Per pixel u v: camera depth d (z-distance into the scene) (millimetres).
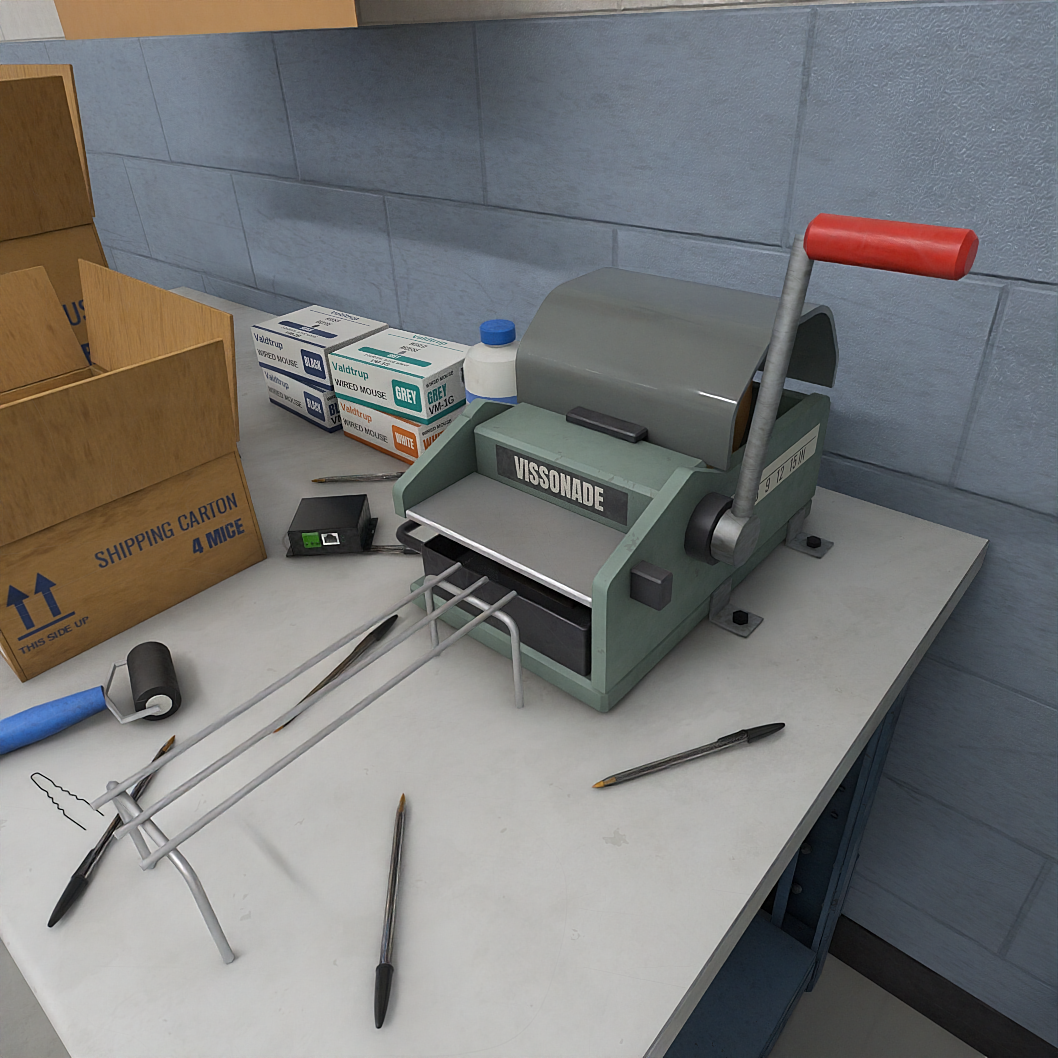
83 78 1558
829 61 682
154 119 1450
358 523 749
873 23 649
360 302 1279
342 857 491
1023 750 847
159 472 652
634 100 816
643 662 588
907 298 725
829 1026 1120
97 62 1496
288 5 726
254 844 501
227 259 1496
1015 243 651
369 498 856
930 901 1029
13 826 521
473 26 906
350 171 1156
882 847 1044
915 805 976
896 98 662
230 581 740
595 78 834
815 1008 1141
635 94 813
